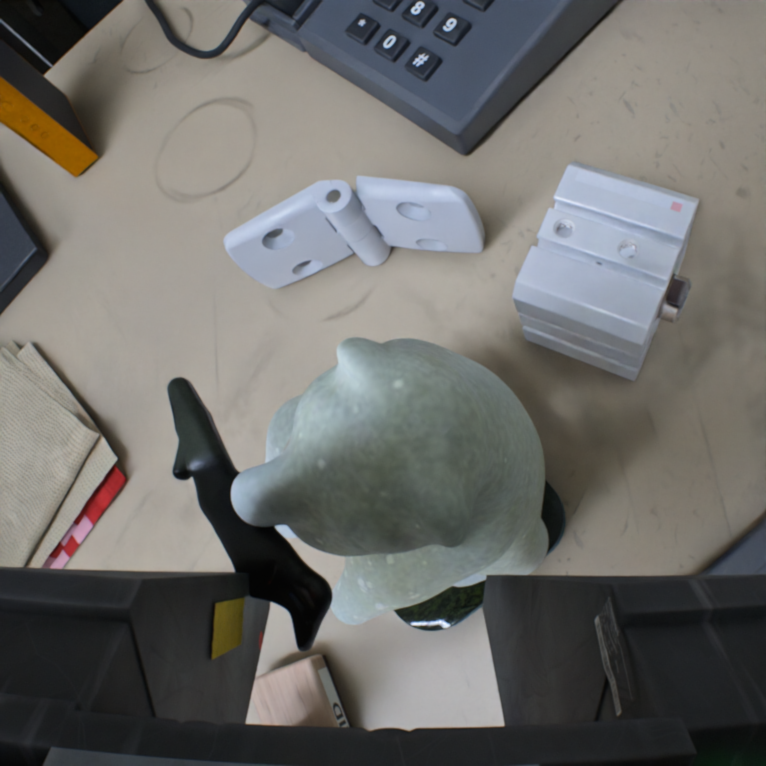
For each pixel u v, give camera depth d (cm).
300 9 32.2
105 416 32.3
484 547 15.5
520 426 15.6
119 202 36.0
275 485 12.8
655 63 28.5
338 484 12.1
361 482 11.9
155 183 35.5
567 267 21.3
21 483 31.8
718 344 24.6
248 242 26.4
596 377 25.7
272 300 31.1
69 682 5.9
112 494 30.6
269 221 25.9
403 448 11.8
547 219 22.0
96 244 35.7
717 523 22.9
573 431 25.4
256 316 31.1
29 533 30.0
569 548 24.3
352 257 30.4
